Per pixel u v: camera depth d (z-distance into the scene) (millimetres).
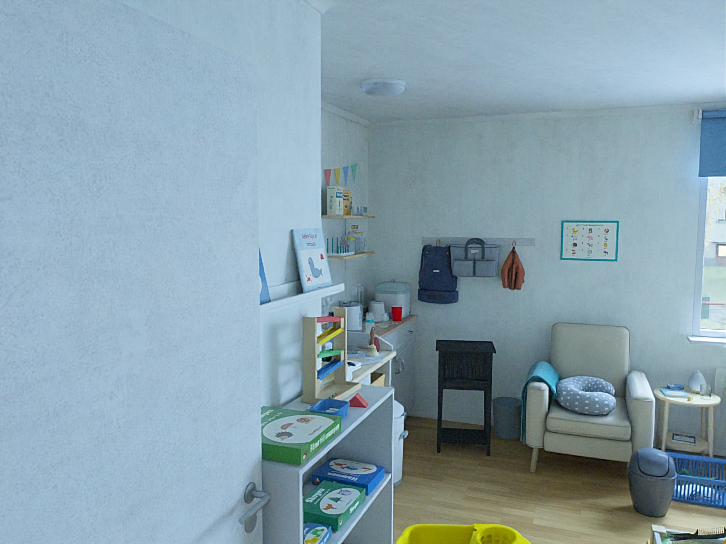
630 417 3659
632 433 3634
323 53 2843
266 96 1828
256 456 1448
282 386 1994
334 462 2212
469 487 3677
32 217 839
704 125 3981
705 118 3978
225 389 1311
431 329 4876
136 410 1050
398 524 3231
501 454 4191
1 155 792
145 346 1066
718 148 3959
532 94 3770
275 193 1903
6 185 800
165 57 1089
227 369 1316
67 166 893
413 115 4563
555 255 4477
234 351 1340
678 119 4108
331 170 4256
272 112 1866
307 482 2139
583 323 4326
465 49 2766
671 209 4171
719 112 3905
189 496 1203
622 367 4149
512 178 4542
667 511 3339
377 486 2110
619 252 4315
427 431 4636
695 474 3876
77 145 909
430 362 4903
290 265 2017
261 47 1790
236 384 1353
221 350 1291
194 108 1173
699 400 3837
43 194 855
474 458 4120
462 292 4757
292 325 2047
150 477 1091
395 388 4411
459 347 4221
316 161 2180
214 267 1256
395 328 4310
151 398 1086
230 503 1347
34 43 832
